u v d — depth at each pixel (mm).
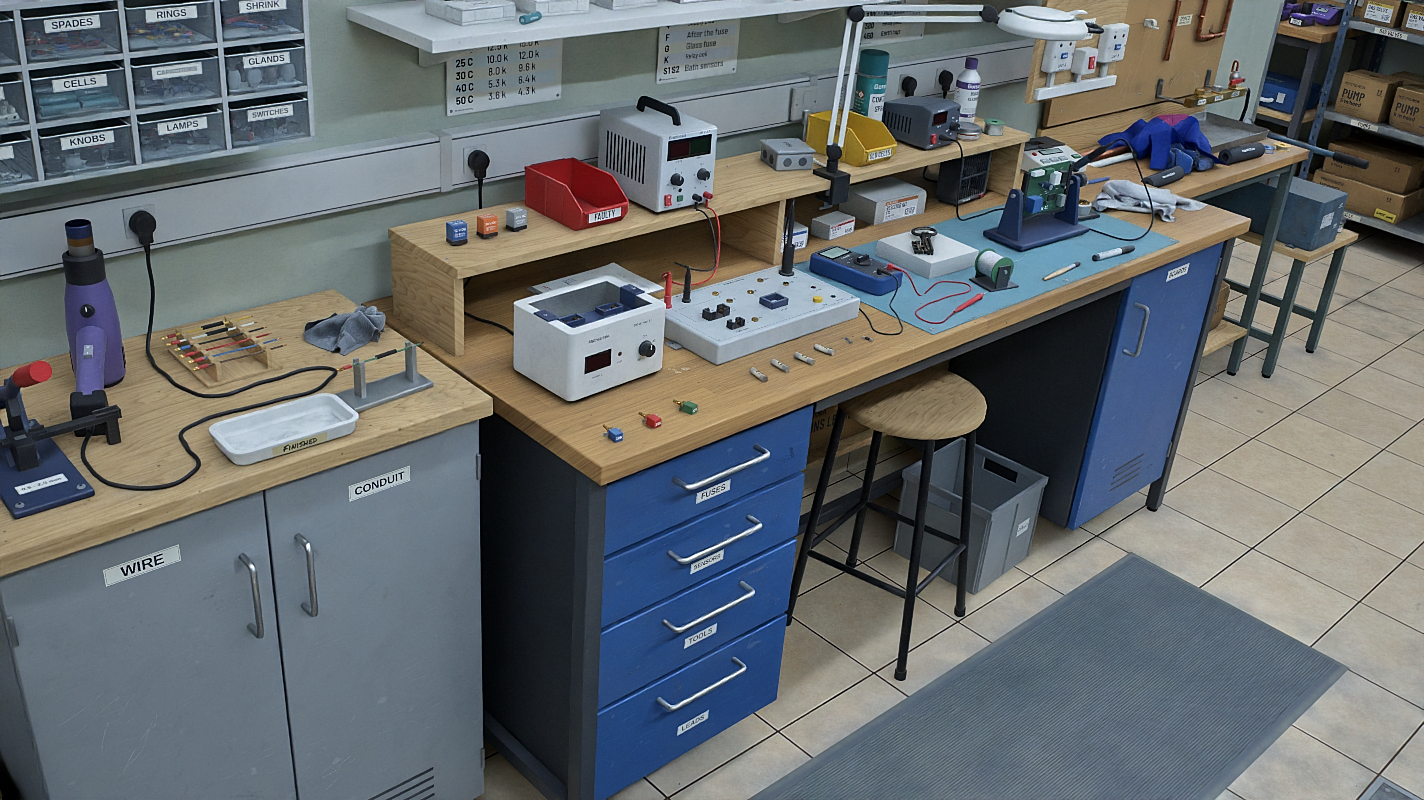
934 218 2952
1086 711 2780
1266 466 3831
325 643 1931
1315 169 6254
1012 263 2581
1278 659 2993
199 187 1979
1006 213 2808
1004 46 3307
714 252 2654
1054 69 3055
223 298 2123
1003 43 3339
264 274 2159
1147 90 3905
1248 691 2878
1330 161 5707
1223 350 4569
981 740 2674
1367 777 2657
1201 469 3785
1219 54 4142
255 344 1974
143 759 1781
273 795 1975
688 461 2062
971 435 2818
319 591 1885
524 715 2346
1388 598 3256
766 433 2176
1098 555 3334
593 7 2201
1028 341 3159
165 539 1673
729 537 2219
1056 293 2608
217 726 1849
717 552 2211
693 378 2144
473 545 2066
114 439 1739
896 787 2535
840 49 2930
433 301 2148
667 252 2634
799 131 2943
